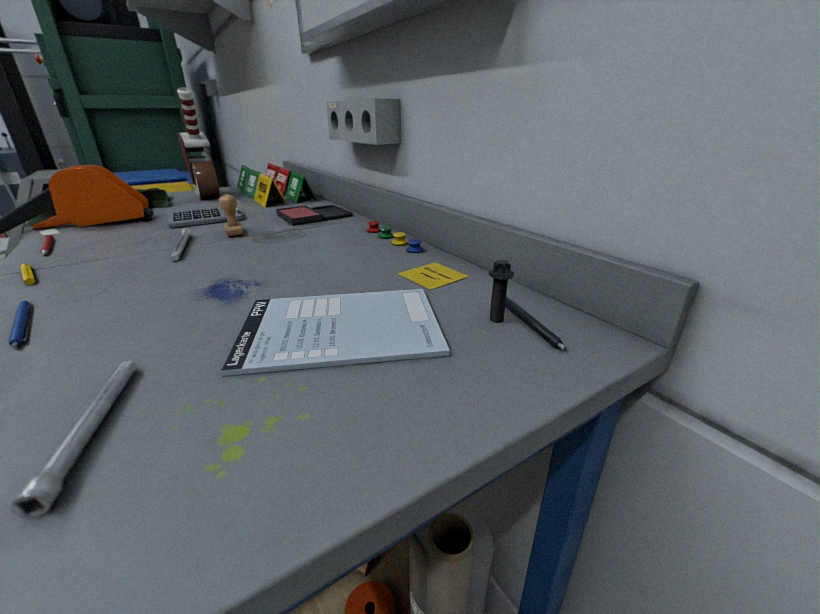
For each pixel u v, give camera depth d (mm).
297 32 1008
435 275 560
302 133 1159
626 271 399
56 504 234
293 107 1170
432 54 595
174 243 712
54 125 3877
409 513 238
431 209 662
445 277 553
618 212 411
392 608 825
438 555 468
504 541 761
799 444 329
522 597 617
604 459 464
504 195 541
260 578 196
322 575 214
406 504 234
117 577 197
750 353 342
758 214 315
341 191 968
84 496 239
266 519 225
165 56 2105
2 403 317
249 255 648
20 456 268
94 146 2037
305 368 357
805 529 340
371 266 598
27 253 665
